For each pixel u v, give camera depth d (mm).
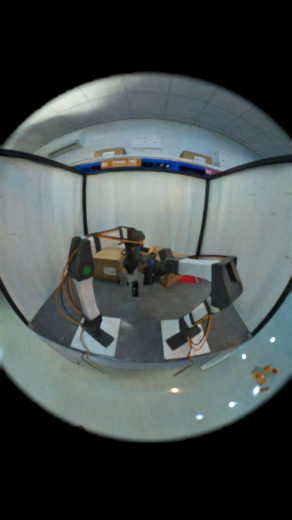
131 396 494
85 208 1079
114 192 1067
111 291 784
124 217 1184
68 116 570
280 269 324
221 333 474
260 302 429
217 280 256
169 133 1307
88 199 1065
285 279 284
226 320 550
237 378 499
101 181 1000
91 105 518
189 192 1067
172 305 696
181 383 619
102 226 1216
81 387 462
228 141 1230
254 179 419
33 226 467
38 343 690
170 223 1227
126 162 1044
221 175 727
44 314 475
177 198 1103
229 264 279
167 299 746
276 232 346
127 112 906
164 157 656
